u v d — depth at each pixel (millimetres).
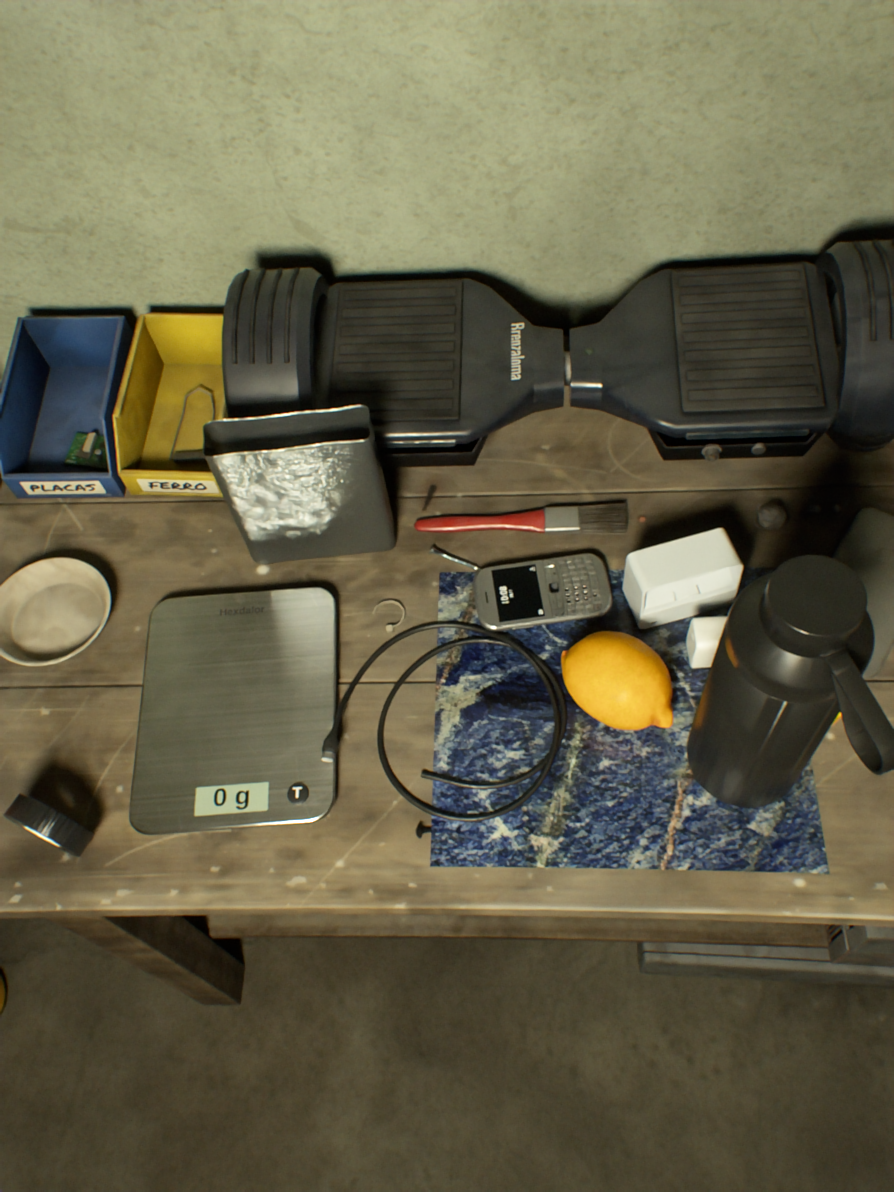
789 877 872
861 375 913
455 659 981
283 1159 1532
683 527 1029
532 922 1455
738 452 983
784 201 1008
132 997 1646
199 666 978
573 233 1042
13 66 913
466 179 991
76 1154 1558
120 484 1083
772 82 906
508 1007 1597
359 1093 1561
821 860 876
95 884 911
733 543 1017
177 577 1045
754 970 1526
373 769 939
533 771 921
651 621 970
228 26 874
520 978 1614
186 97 929
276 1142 1542
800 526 1020
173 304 1141
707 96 916
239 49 890
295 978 1639
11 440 1087
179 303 1139
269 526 984
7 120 958
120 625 1024
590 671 895
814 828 888
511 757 933
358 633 1002
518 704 956
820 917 859
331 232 1048
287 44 885
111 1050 1614
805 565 675
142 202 1026
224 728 948
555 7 853
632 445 1077
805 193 1000
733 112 929
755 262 1072
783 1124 1509
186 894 901
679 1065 1548
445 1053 1576
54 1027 1636
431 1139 1529
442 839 905
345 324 1022
